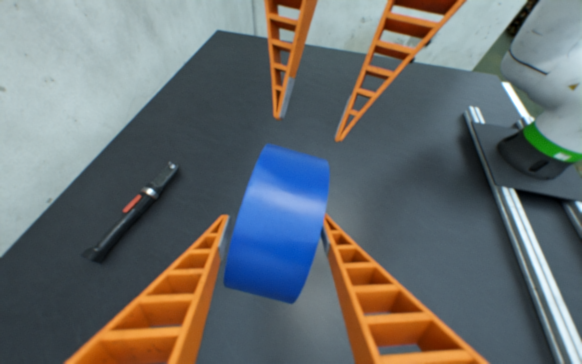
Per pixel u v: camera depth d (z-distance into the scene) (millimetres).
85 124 694
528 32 474
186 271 94
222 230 120
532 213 545
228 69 830
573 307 428
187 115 674
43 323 368
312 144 635
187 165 568
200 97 727
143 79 881
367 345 69
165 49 966
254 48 931
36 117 570
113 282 408
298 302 406
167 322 87
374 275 101
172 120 658
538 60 489
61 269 415
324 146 633
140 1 799
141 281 411
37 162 591
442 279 444
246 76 810
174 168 528
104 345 70
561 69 464
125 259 431
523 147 556
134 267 424
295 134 654
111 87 755
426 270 452
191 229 473
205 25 1227
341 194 544
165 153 586
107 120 765
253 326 382
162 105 693
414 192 560
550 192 540
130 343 70
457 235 500
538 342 392
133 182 530
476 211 539
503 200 537
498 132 657
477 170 614
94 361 68
